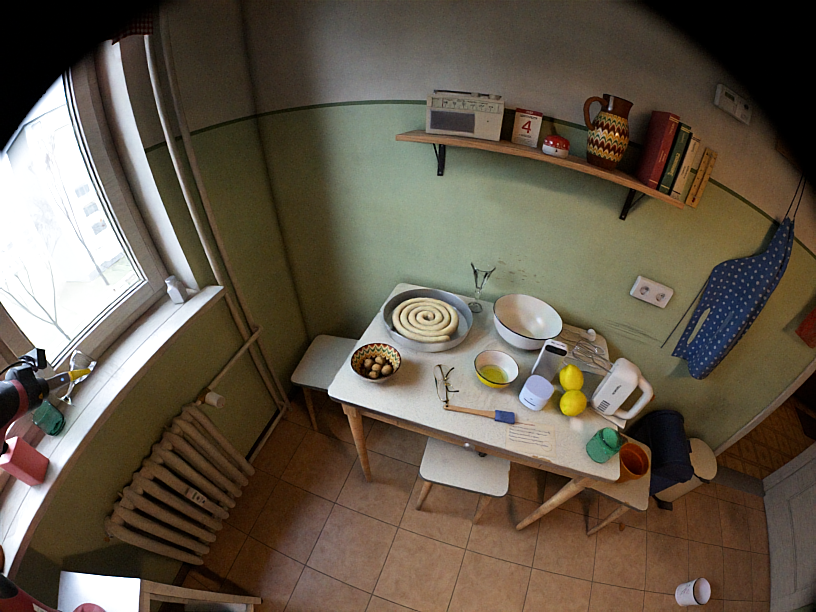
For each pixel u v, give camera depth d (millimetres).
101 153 489
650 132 486
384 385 916
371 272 1293
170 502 859
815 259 396
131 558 856
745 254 589
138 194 669
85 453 654
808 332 551
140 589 497
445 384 903
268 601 1139
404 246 1140
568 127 614
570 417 846
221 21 449
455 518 1394
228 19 462
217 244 912
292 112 805
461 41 514
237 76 657
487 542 1319
